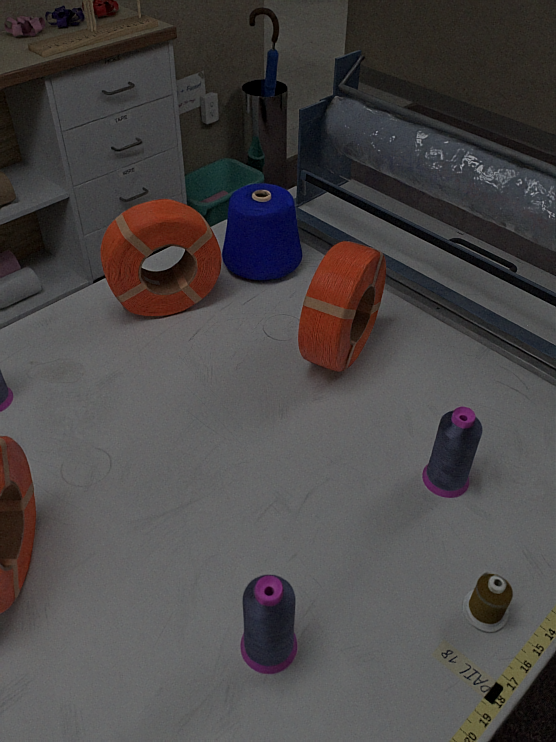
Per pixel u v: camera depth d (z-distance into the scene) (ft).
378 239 4.268
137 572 2.585
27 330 3.595
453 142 3.717
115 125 7.411
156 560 2.623
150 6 8.129
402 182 10.826
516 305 3.803
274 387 3.312
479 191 3.588
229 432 3.100
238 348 3.513
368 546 2.680
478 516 2.787
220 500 2.830
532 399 3.275
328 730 2.185
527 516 2.790
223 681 2.294
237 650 2.372
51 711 2.214
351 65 4.215
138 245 3.327
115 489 2.862
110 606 2.484
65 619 2.445
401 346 3.541
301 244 4.216
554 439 3.093
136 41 6.962
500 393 3.302
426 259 4.117
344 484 2.897
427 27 12.191
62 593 2.518
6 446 2.364
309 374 3.381
